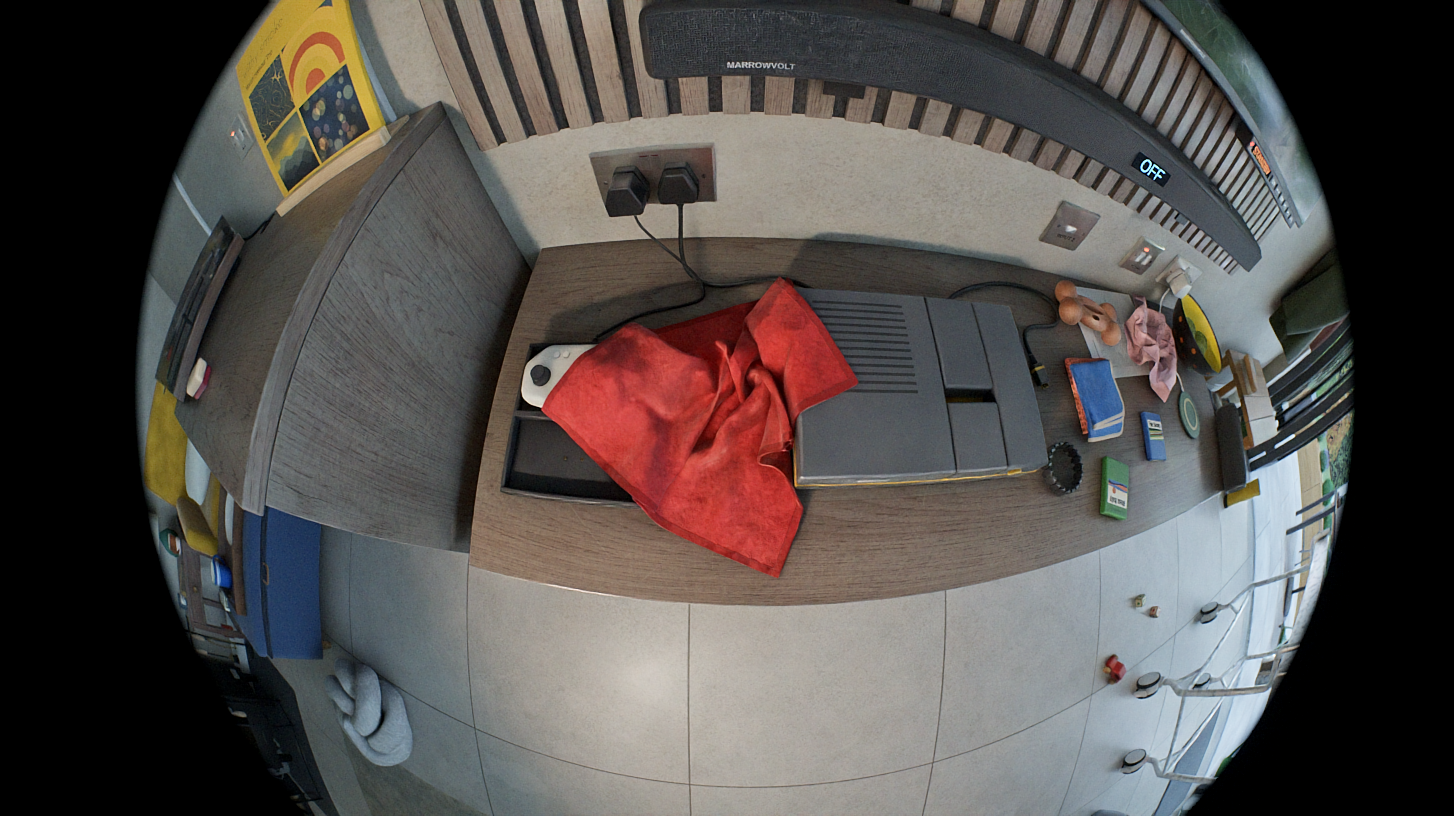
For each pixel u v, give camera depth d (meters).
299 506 0.150
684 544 0.368
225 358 0.135
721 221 0.500
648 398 0.392
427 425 0.342
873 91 0.289
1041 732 0.567
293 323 0.151
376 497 0.251
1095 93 0.165
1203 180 0.161
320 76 0.124
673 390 0.398
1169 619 0.618
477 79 0.246
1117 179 0.297
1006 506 0.376
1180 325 0.431
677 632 0.760
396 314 0.285
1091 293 0.512
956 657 0.712
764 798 0.571
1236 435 0.322
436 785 0.446
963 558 0.356
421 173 0.279
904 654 0.728
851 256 0.514
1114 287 0.518
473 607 0.746
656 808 0.546
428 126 0.264
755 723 0.668
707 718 0.673
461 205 0.365
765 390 0.407
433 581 0.760
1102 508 0.357
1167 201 0.201
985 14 0.186
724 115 0.353
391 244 0.261
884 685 0.698
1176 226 0.307
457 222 0.365
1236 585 0.545
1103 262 0.469
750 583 0.353
